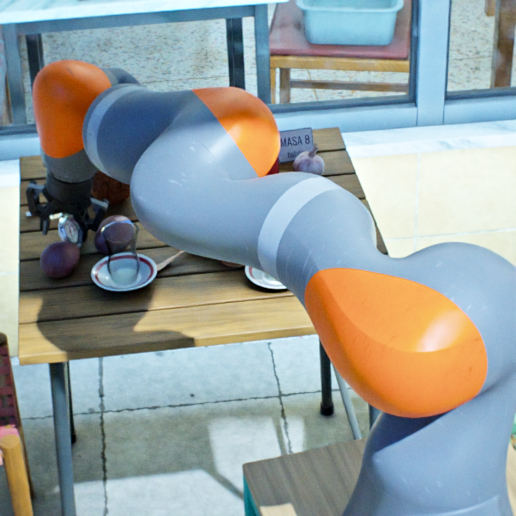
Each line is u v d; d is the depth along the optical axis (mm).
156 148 1723
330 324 1472
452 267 1450
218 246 1659
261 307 2166
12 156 2951
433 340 1402
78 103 2003
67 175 2124
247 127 1715
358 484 1646
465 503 1551
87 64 2059
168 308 2175
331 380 2959
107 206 2236
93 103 1912
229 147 1702
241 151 1709
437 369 1403
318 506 1781
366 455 1606
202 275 2244
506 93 3033
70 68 2022
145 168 1717
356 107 3009
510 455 1850
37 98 2032
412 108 3001
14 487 2366
